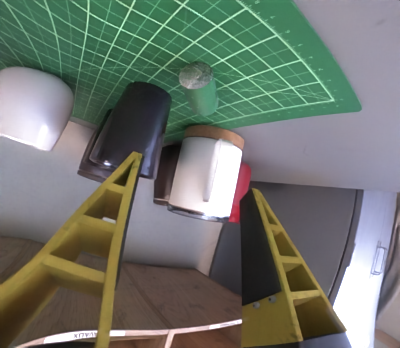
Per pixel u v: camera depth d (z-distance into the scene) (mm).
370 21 77
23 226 400
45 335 190
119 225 56
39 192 427
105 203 69
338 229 442
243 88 177
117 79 206
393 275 1125
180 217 672
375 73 103
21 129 175
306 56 113
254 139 302
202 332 498
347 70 111
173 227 659
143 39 134
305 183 481
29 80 172
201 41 128
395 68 95
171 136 385
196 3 93
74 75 205
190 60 154
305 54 111
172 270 621
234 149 291
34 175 417
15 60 190
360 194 421
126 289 392
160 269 598
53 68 191
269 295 66
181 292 470
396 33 80
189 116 272
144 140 196
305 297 62
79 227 53
